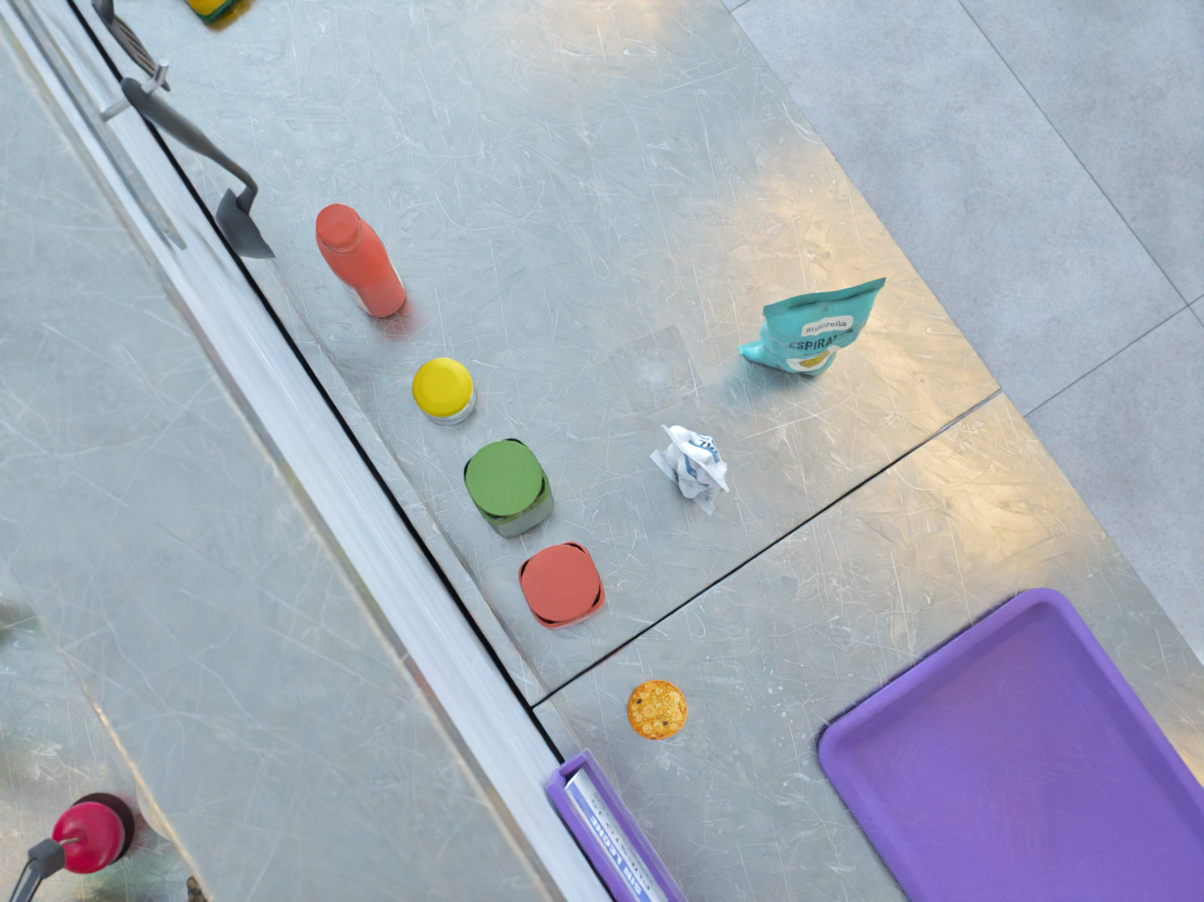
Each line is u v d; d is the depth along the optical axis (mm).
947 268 2320
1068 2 2398
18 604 1357
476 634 1287
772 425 1391
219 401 642
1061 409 2283
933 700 1337
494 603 1361
